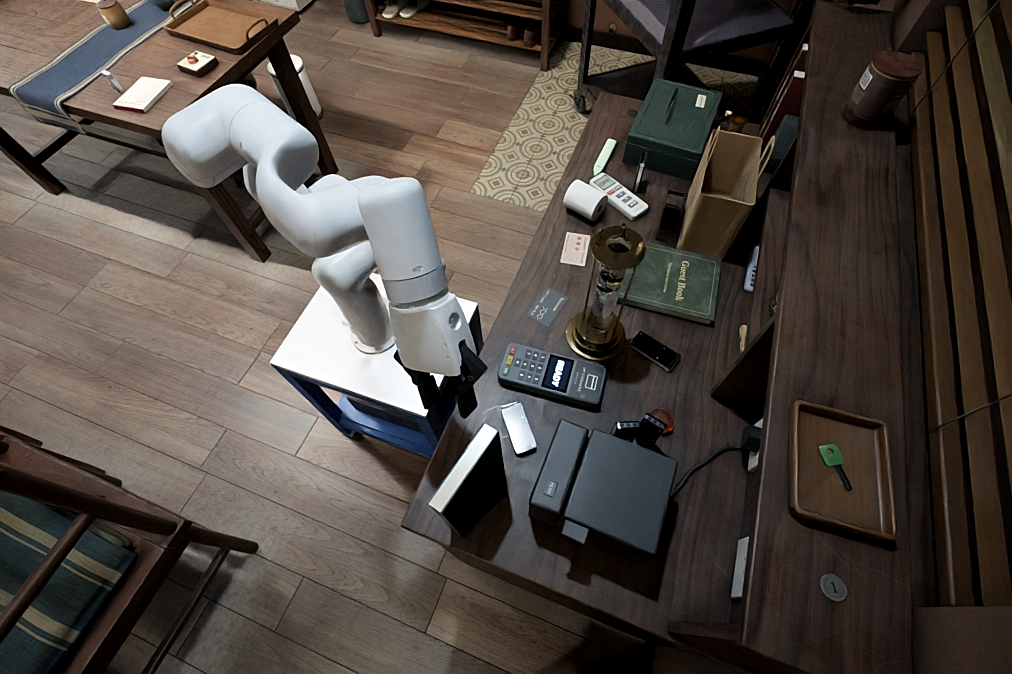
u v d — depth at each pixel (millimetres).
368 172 2402
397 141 2518
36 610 1048
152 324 1966
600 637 1395
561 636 1398
